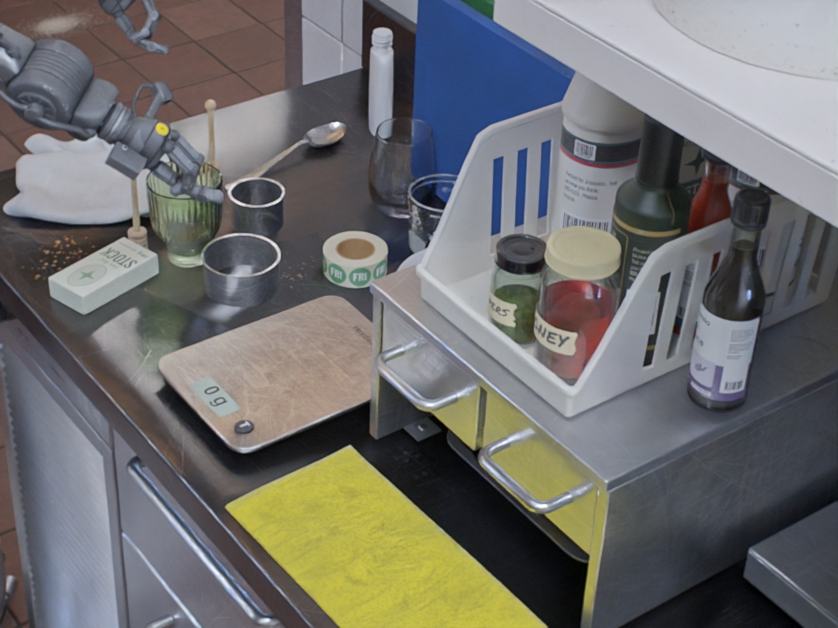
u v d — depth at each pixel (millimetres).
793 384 1331
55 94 1416
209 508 1445
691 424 1283
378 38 1933
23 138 3784
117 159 1445
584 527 1280
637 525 1282
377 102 1970
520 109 1690
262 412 1528
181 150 1480
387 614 1342
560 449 1261
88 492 1895
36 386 1935
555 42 1078
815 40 982
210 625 1676
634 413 1291
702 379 1283
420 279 1435
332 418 1533
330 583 1369
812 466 1408
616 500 1244
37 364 1885
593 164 1349
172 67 4107
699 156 1430
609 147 1338
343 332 1637
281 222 1822
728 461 1317
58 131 3817
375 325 1456
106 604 1970
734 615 1363
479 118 1758
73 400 1815
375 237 1767
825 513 1419
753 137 953
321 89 2100
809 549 1381
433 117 1833
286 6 2306
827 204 922
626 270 1282
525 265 1298
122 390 1577
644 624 1350
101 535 1901
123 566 1866
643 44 1029
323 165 1942
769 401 1311
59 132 3813
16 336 1913
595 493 1251
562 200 1389
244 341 1619
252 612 1459
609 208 1374
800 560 1370
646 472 1252
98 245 1782
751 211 1195
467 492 1474
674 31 1046
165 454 1502
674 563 1348
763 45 998
